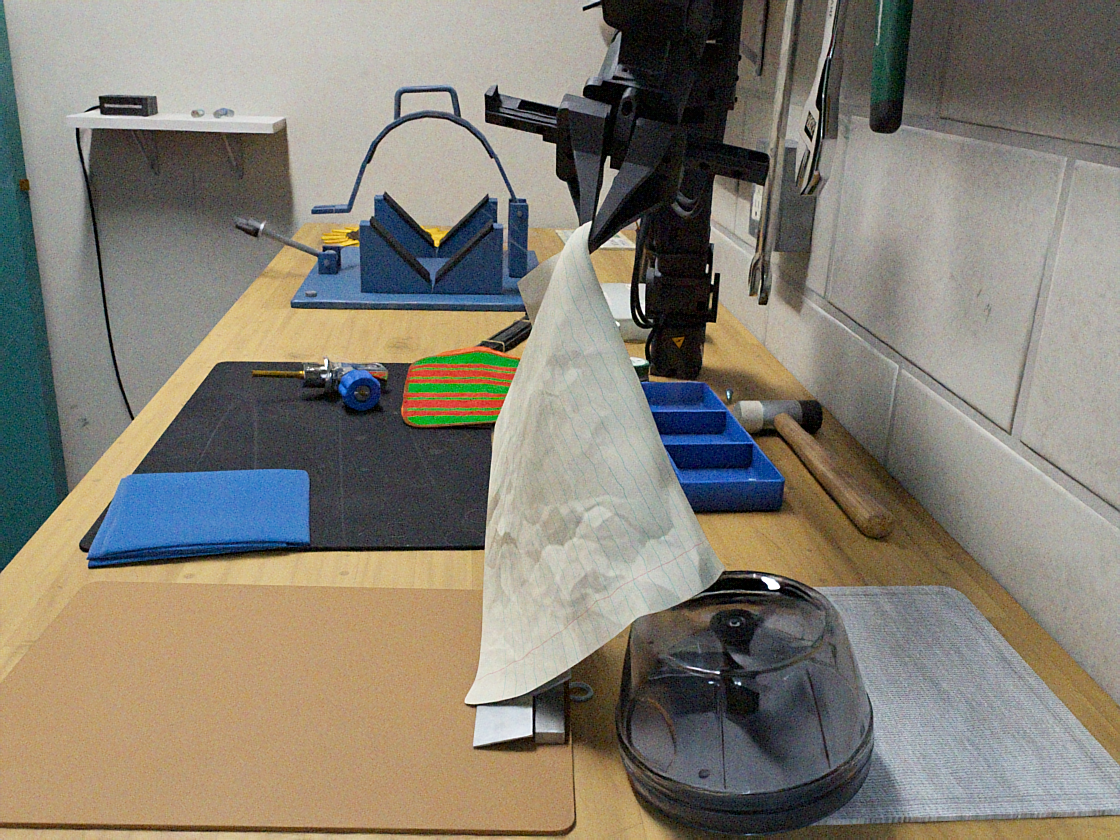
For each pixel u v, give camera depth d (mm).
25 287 1896
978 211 786
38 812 488
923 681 618
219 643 628
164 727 551
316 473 875
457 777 522
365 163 1532
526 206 1563
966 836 500
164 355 2155
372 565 735
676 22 561
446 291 1476
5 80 1792
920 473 883
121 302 2111
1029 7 716
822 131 886
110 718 556
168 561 729
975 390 789
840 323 1075
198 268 2102
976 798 522
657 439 557
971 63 797
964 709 593
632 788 524
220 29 1957
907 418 909
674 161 600
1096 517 639
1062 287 675
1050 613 688
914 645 656
